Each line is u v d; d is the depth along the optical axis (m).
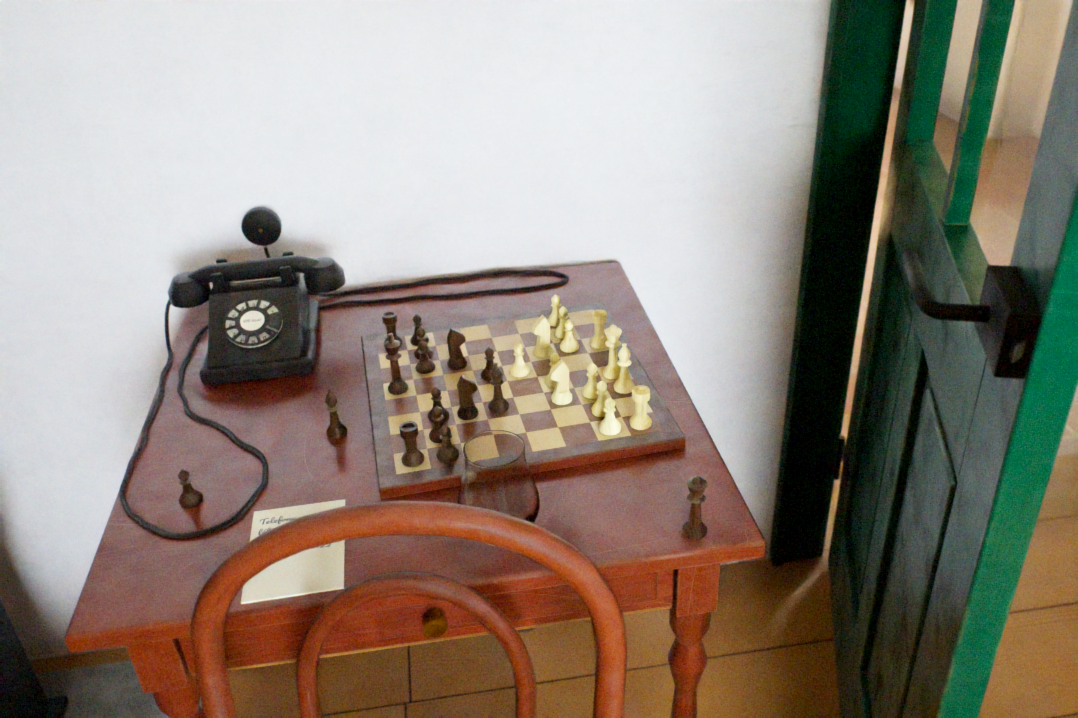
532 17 1.371
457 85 1.405
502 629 0.861
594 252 1.578
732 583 1.944
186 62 1.332
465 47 1.378
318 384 1.272
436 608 1.003
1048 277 0.722
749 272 1.642
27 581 1.749
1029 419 0.776
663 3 1.388
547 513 1.026
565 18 1.378
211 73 1.345
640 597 1.040
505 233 1.537
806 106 1.502
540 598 1.019
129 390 1.581
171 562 0.984
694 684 1.137
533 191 1.507
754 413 1.801
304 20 1.327
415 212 1.496
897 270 1.438
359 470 1.106
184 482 1.051
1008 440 0.794
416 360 1.284
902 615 1.205
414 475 1.067
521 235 1.543
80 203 1.411
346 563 0.972
